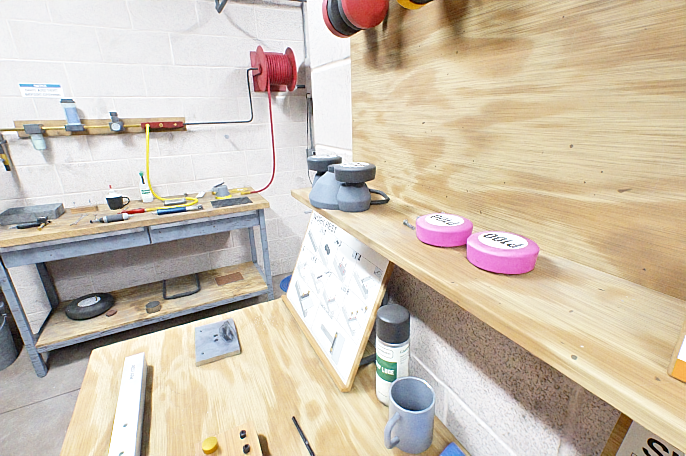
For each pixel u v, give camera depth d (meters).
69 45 2.121
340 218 0.543
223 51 2.491
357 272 0.780
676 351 0.212
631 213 0.322
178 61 2.387
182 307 2.324
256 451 0.580
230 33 2.480
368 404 0.703
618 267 0.340
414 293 0.686
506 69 0.409
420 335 0.693
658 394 0.206
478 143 0.464
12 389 1.983
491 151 0.448
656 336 0.255
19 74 2.061
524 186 0.414
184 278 2.727
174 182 2.593
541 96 0.378
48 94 2.140
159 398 0.737
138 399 0.688
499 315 0.284
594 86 0.331
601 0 0.316
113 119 2.246
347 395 0.727
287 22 2.630
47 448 1.628
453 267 0.369
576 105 0.348
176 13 2.308
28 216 2.031
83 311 2.193
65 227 1.935
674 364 0.214
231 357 0.849
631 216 0.323
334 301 0.841
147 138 2.210
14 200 2.214
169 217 2.084
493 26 0.415
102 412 0.709
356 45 0.697
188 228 2.185
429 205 0.578
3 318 2.136
